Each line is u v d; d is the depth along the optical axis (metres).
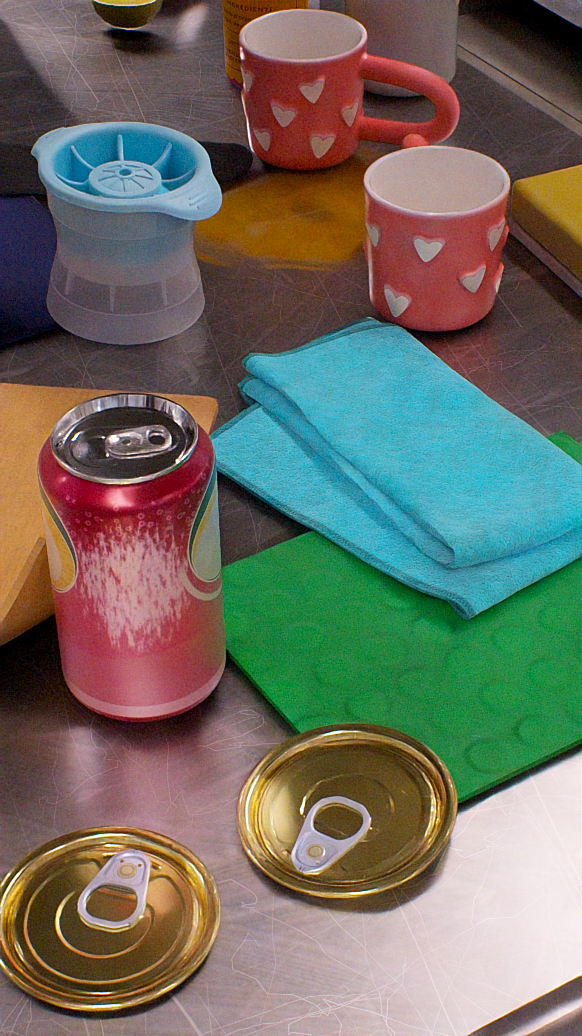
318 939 0.654
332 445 0.851
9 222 1.043
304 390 0.884
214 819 0.699
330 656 0.761
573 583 0.794
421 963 0.645
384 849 0.680
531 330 0.957
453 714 0.734
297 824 0.692
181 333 0.960
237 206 1.059
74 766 0.721
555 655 0.759
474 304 0.946
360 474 0.835
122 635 0.700
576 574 0.799
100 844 0.689
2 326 0.959
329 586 0.795
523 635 0.769
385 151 1.112
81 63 1.215
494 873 0.676
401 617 0.779
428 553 0.792
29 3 1.293
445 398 0.876
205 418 0.893
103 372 0.933
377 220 0.924
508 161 1.100
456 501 0.813
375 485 0.829
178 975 0.637
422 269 0.925
